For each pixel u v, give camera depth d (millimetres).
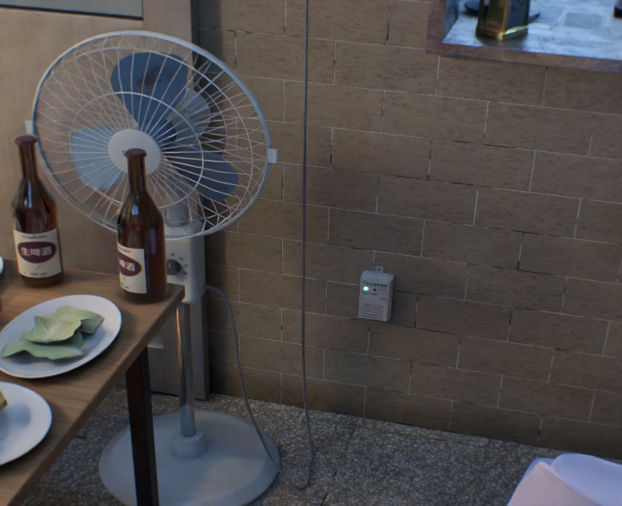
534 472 1417
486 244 2394
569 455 1866
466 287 2464
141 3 2254
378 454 2606
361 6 2182
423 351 2584
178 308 2304
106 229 2578
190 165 1931
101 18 2278
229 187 2018
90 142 2055
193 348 2683
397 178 2362
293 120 2351
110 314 1772
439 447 2635
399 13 2170
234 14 2256
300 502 2451
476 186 2327
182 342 2351
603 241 2321
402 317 2548
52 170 2083
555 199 2298
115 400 2770
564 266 2375
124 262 1798
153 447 2049
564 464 1842
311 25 2228
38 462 1468
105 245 2602
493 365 2556
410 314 2538
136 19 2271
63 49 2338
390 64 2231
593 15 2374
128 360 1704
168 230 2187
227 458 2514
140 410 1975
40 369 1645
